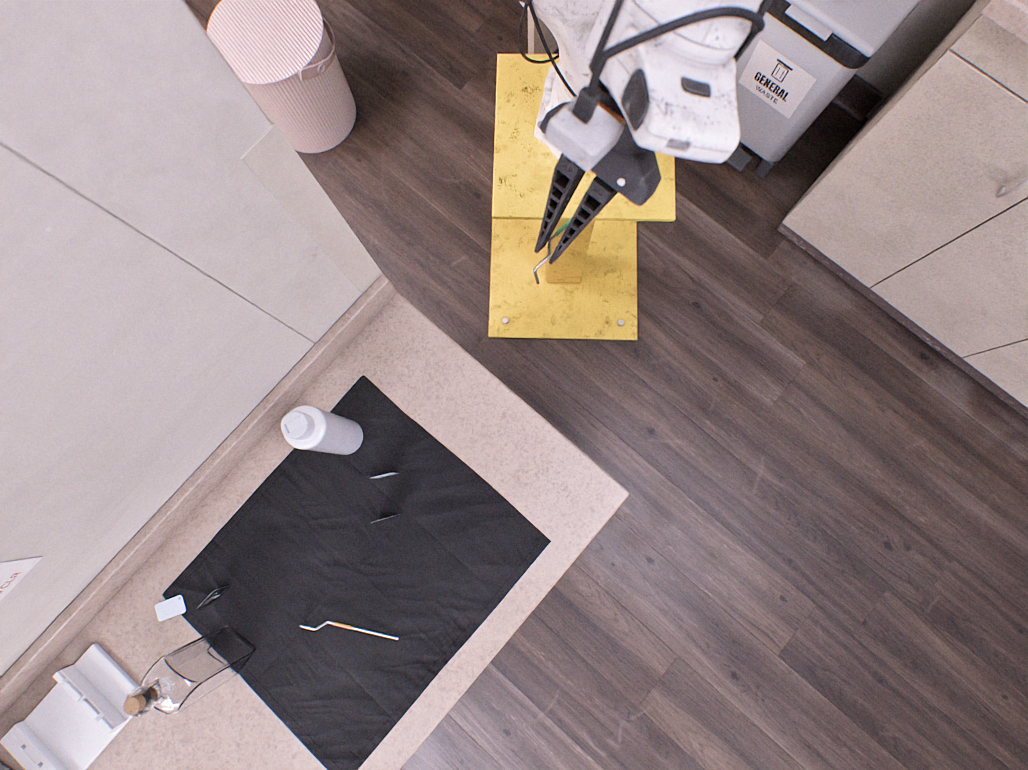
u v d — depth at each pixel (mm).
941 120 1043
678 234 1693
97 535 628
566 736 1483
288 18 1454
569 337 1639
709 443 1594
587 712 1491
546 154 1024
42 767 680
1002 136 991
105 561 682
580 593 1539
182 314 494
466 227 1713
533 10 707
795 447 1587
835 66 1249
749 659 1502
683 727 1480
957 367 1611
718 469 1582
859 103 1707
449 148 1755
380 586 722
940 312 1423
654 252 1686
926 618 1508
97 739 694
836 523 1552
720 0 295
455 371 765
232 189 442
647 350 1640
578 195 1010
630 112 325
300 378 725
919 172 1158
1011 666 1485
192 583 728
